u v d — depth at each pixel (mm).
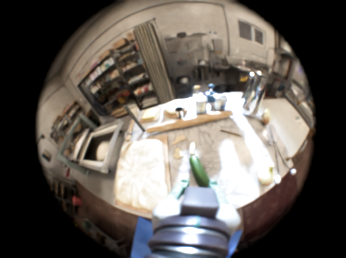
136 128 511
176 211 51
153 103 1994
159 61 1079
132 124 525
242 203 144
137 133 478
